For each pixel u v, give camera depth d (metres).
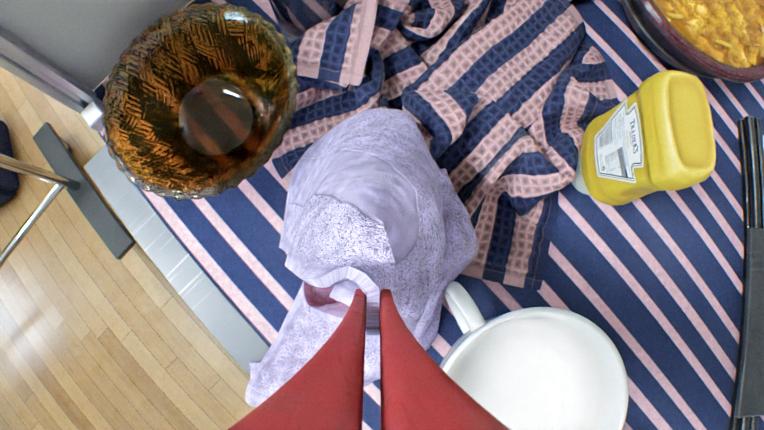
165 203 0.362
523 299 0.361
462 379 0.342
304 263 0.181
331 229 0.179
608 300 0.362
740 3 0.321
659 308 0.363
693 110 0.234
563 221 0.370
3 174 1.179
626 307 0.362
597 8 0.397
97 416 1.181
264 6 0.386
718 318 0.363
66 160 1.147
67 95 0.328
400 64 0.367
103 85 0.373
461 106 0.327
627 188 0.287
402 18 0.352
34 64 0.270
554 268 0.365
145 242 0.360
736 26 0.317
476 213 0.353
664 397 0.353
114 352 1.209
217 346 1.224
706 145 0.231
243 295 0.355
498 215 0.366
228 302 0.357
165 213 0.361
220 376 1.214
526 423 0.339
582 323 0.282
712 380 0.355
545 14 0.364
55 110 1.295
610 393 0.289
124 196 0.364
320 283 0.161
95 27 0.316
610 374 0.288
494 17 0.388
